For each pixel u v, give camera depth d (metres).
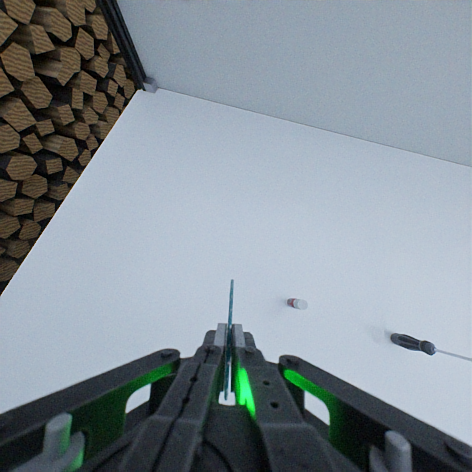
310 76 0.596
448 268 0.584
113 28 0.616
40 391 0.490
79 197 0.654
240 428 0.051
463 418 0.474
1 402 0.483
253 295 0.560
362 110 0.637
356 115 0.658
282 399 0.054
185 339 0.525
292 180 0.675
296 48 0.544
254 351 0.088
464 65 0.471
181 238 0.611
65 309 0.548
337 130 0.729
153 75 0.764
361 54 0.512
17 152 1.092
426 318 0.542
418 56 0.482
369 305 0.552
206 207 0.643
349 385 0.069
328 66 0.558
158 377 0.074
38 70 0.991
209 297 0.558
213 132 0.737
